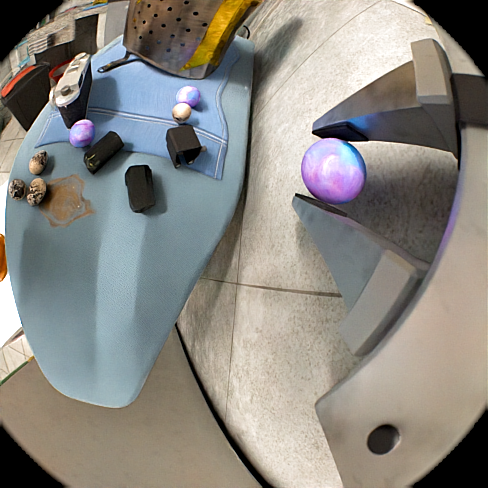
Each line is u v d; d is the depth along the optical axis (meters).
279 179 0.202
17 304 0.099
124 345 0.158
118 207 0.177
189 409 0.247
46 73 0.320
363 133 0.060
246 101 0.277
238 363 0.221
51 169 0.138
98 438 0.097
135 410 0.201
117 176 0.179
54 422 0.069
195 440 0.165
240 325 0.235
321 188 0.079
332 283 0.118
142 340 0.168
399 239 0.076
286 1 0.209
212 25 0.127
